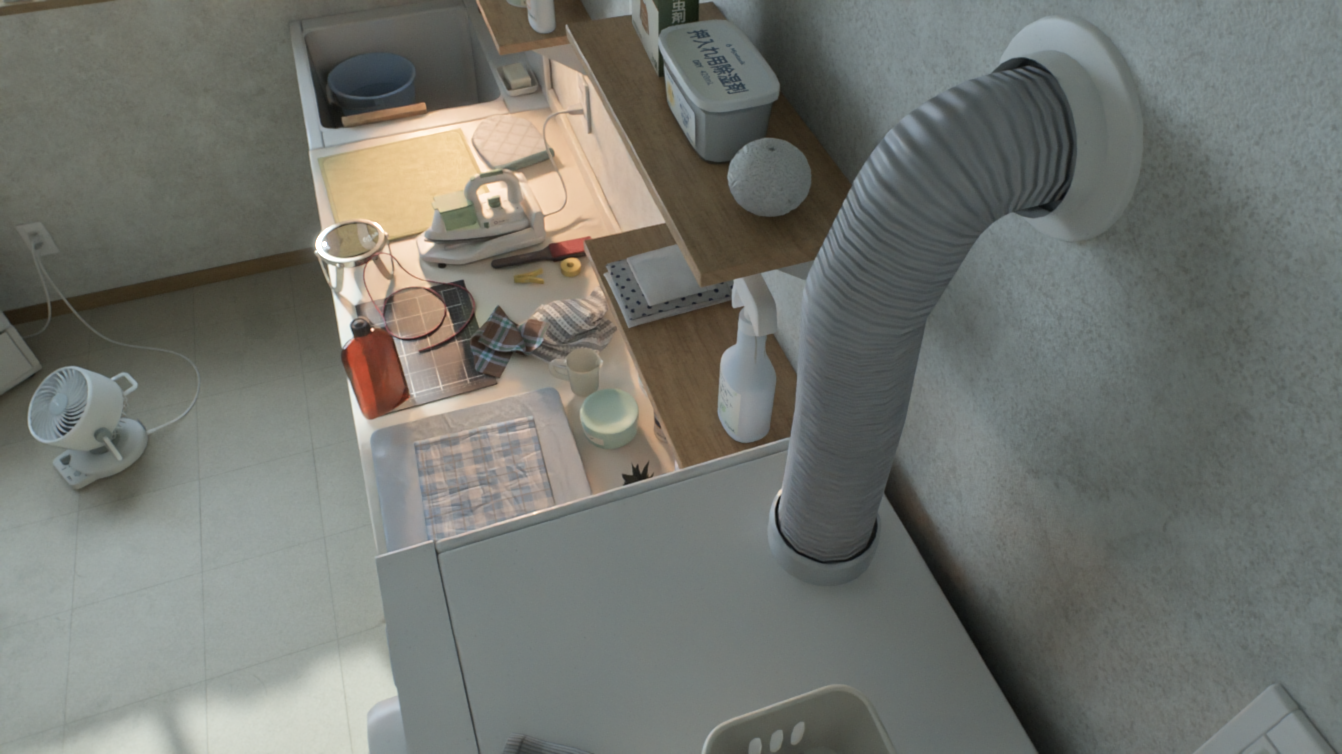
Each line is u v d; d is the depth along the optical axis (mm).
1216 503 589
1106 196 604
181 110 2713
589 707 822
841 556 886
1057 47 612
